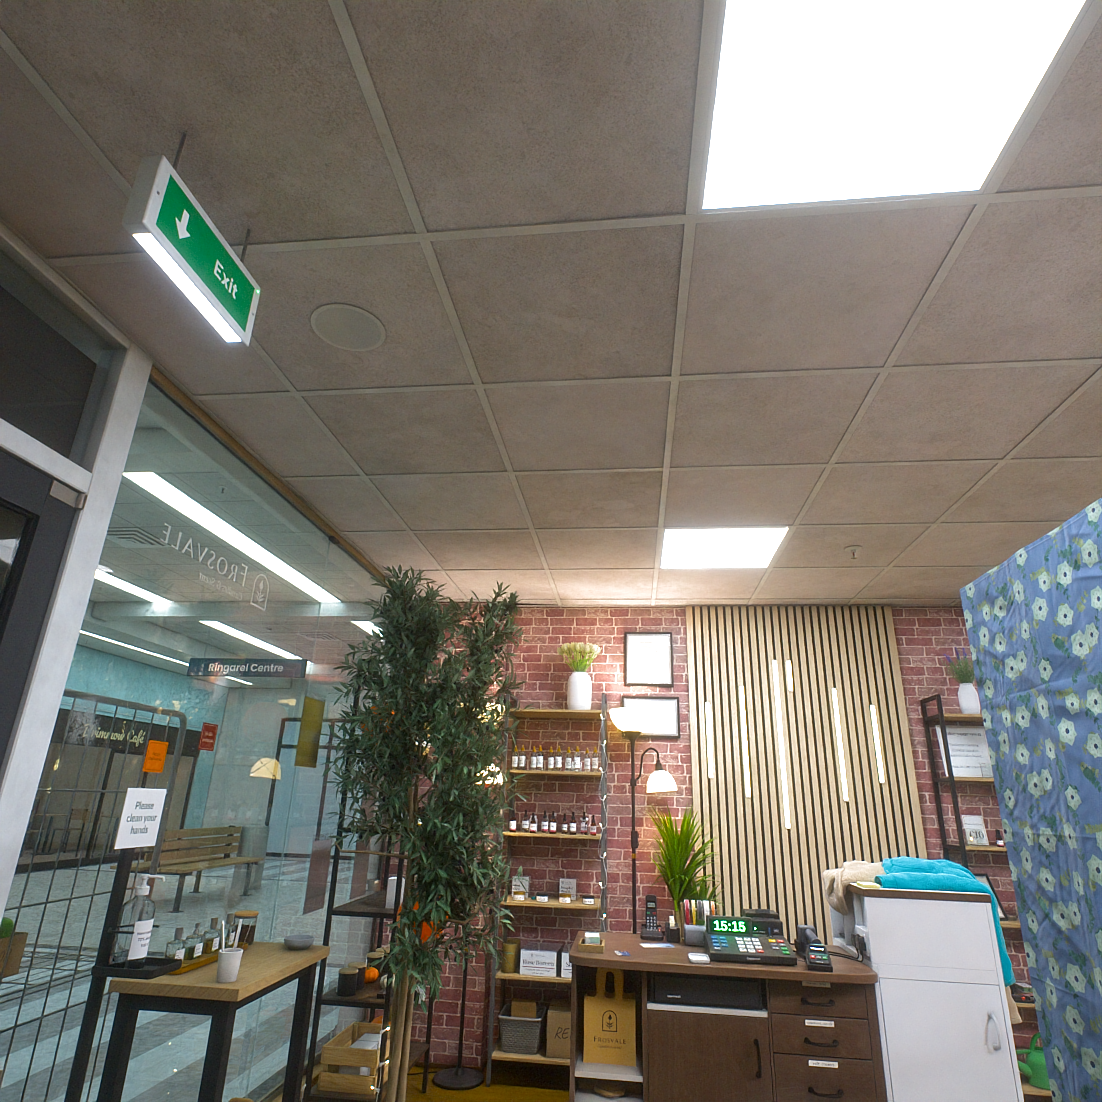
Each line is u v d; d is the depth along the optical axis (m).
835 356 1.930
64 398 1.834
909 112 1.248
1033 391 2.059
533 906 3.904
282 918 7.619
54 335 1.804
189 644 12.390
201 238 1.345
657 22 1.120
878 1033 2.465
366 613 9.632
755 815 3.902
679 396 2.145
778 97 1.229
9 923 2.001
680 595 4.187
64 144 1.370
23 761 1.596
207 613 9.926
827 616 4.252
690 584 3.972
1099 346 1.852
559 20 1.122
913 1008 2.535
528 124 1.297
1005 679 1.328
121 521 7.076
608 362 1.991
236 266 1.464
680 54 1.167
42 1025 4.004
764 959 2.576
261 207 1.501
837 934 3.105
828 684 4.100
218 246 1.400
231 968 1.796
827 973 2.474
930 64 1.166
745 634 4.261
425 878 2.272
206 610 9.944
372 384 2.137
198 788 15.073
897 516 2.961
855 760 3.939
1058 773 1.163
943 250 1.554
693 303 1.745
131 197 1.209
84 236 1.598
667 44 1.152
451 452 2.543
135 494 6.409
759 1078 2.461
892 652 4.119
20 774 1.588
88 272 1.710
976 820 3.741
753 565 3.615
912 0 1.075
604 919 3.562
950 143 1.303
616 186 1.421
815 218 1.482
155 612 10.031
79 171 1.429
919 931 2.615
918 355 1.914
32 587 1.642
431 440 2.462
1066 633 1.146
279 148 1.362
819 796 3.909
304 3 1.110
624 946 2.812
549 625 4.461
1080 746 1.110
